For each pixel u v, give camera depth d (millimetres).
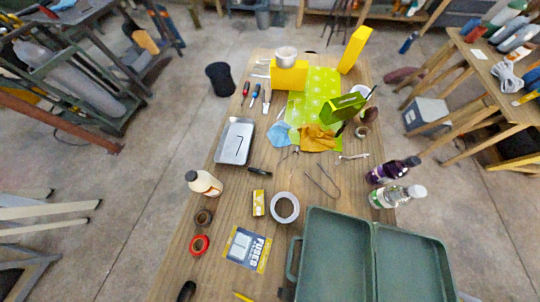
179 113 1855
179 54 2319
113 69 1659
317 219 520
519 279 1107
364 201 554
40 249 1207
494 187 1419
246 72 896
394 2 2505
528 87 950
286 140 668
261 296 434
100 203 1368
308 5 2585
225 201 556
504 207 1337
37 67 1096
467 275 1119
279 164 623
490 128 1538
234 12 3094
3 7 2076
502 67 1005
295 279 421
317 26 2817
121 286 1099
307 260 467
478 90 2016
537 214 1309
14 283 1035
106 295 1077
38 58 1066
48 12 1182
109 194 1405
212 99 1962
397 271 447
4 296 1000
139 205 1359
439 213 1317
